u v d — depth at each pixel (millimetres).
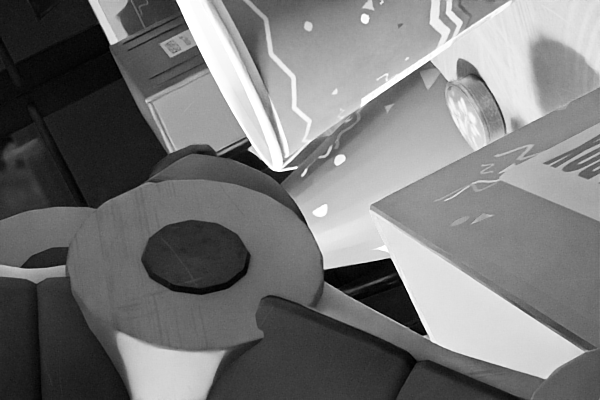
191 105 1234
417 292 463
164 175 188
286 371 123
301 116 530
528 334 471
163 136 1237
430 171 745
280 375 123
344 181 755
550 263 333
